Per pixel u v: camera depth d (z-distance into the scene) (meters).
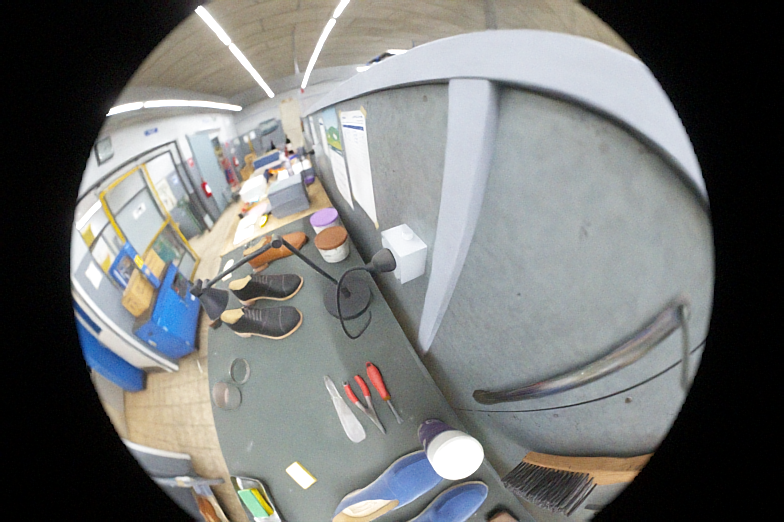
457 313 0.276
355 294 0.545
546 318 0.123
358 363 0.429
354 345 0.462
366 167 0.392
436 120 0.150
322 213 0.747
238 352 0.425
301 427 0.305
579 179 0.065
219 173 3.206
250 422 0.284
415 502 0.172
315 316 0.522
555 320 0.113
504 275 0.160
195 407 0.712
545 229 0.103
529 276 0.132
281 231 0.830
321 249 0.605
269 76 3.242
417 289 0.403
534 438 0.145
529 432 0.157
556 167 0.076
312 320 0.513
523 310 0.148
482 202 0.153
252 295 0.520
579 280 0.086
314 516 0.115
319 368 0.418
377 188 0.385
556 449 0.096
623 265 0.050
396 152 0.250
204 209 2.595
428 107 0.148
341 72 4.874
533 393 0.136
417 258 0.297
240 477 0.132
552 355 0.120
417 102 0.157
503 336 0.187
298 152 1.882
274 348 0.448
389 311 0.527
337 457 0.261
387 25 1.674
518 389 0.164
